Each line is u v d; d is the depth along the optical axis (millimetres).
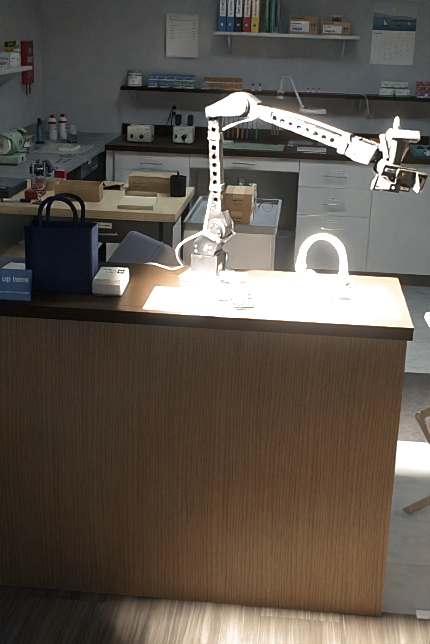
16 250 5643
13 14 6376
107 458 2928
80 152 6154
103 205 4510
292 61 6953
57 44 7080
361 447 2836
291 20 6640
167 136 7165
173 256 4005
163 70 7061
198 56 6996
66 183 4685
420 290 6678
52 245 2859
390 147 2768
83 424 2902
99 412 2885
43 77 7161
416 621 2978
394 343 2733
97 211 4397
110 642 2831
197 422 2864
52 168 5244
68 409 2893
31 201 4549
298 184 6605
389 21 6805
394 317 2768
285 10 6855
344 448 2842
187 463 2907
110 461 2930
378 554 2934
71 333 2820
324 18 6845
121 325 2797
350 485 2876
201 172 7224
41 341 2836
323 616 2988
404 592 3128
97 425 2899
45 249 2867
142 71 7078
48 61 7123
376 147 2776
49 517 3008
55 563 3055
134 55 7050
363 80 6944
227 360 2797
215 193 3056
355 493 2882
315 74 6964
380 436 2820
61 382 2869
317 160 6526
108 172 6709
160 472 2924
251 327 2724
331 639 2878
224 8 6624
